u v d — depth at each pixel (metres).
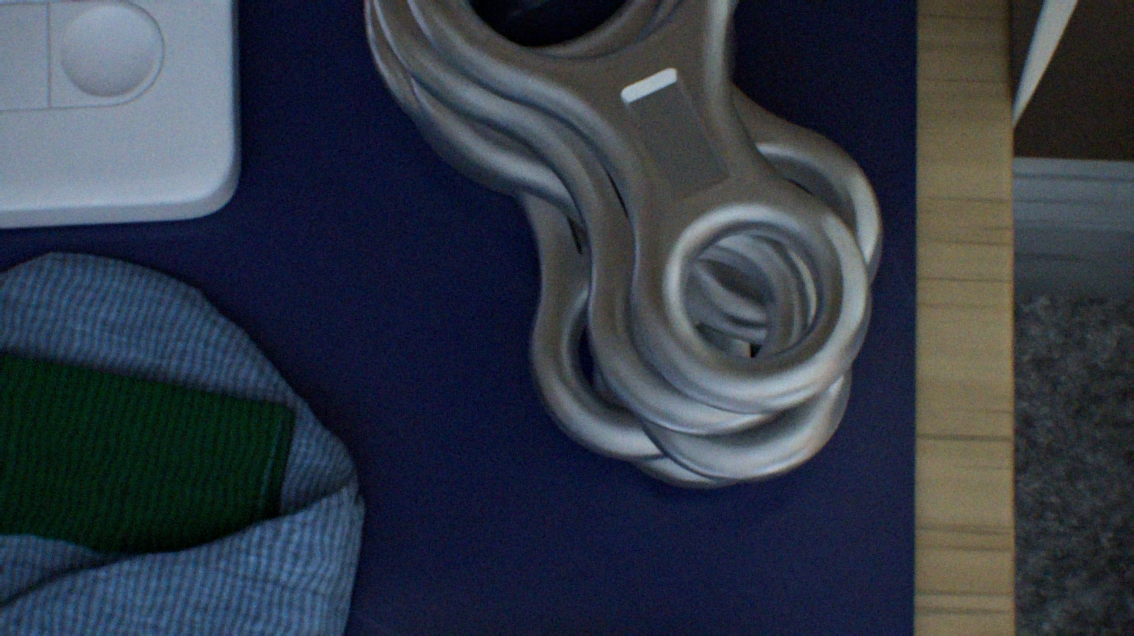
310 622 0.546
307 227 0.589
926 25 0.605
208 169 0.576
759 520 0.574
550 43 0.600
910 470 0.577
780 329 0.515
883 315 0.586
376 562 0.571
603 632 0.568
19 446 0.562
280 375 0.574
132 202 0.575
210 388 0.571
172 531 0.556
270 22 0.600
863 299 0.506
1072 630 1.325
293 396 0.571
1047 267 1.313
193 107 0.579
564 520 0.574
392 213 0.590
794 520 0.575
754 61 0.599
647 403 0.512
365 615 0.569
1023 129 1.167
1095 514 1.339
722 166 0.511
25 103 0.578
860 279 0.506
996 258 0.592
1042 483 1.342
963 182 0.596
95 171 0.575
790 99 0.597
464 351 0.583
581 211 0.523
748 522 0.574
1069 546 1.335
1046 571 1.332
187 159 0.576
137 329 0.575
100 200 0.575
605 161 0.515
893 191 0.593
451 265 0.587
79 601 0.545
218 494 0.558
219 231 0.589
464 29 0.516
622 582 0.571
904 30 0.602
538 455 0.577
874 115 0.597
